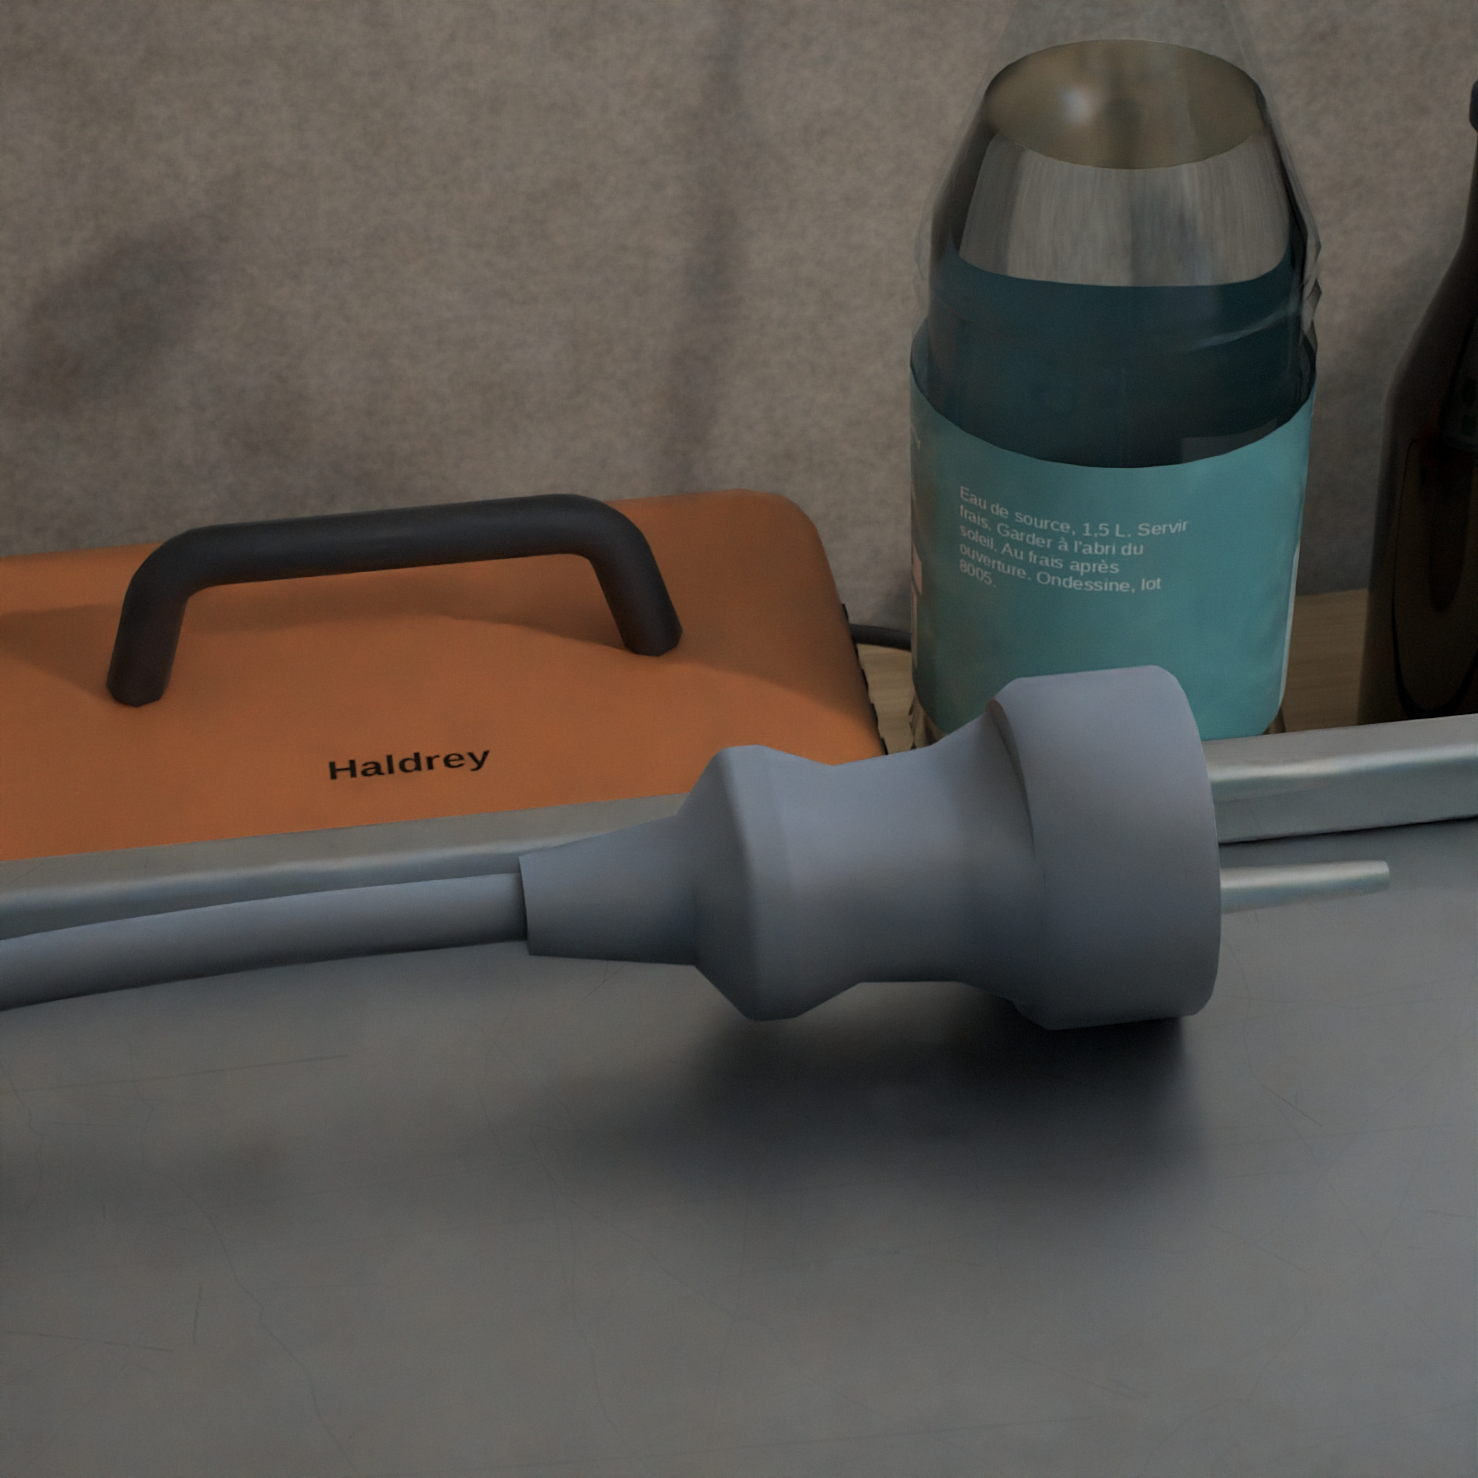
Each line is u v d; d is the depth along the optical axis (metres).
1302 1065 0.395
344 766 0.885
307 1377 0.363
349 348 1.037
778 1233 0.377
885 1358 0.364
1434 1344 0.364
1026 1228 0.377
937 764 0.392
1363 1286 0.370
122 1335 0.367
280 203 1.009
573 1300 0.370
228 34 0.979
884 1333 0.366
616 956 0.387
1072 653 0.860
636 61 0.999
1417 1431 0.355
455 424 1.055
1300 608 1.103
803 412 1.069
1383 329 1.080
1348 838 0.425
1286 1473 0.351
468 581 0.943
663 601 0.912
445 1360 0.364
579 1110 0.392
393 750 0.889
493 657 0.918
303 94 0.991
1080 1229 0.377
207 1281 0.373
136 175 0.998
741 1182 0.383
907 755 0.395
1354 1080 0.393
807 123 1.017
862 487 1.086
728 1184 0.383
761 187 1.026
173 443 1.046
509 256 1.027
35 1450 0.356
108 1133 0.390
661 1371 0.363
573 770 0.882
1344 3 1.018
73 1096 0.394
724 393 1.062
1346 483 1.109
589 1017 0.403
